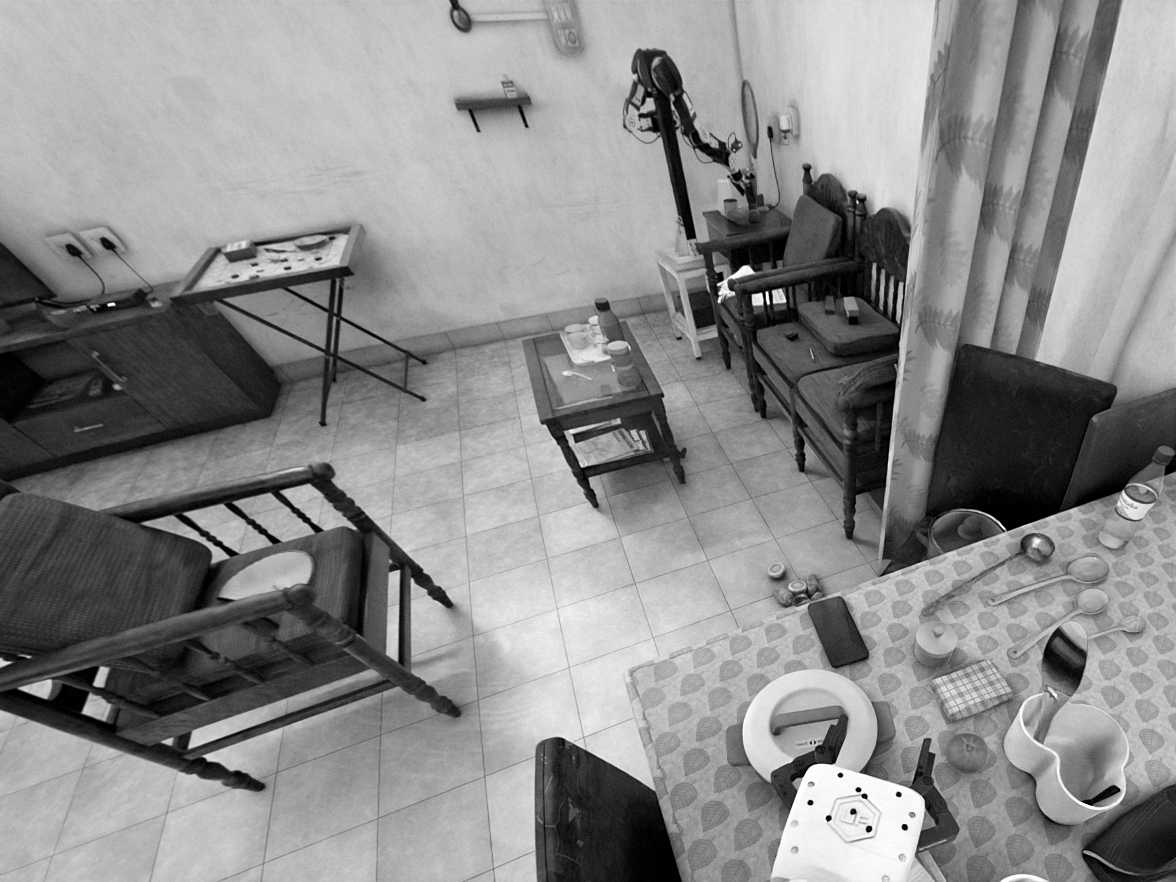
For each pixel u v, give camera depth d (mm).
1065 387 1104
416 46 2077
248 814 1371
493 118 2350
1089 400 1095
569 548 2015
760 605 1873
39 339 1906
